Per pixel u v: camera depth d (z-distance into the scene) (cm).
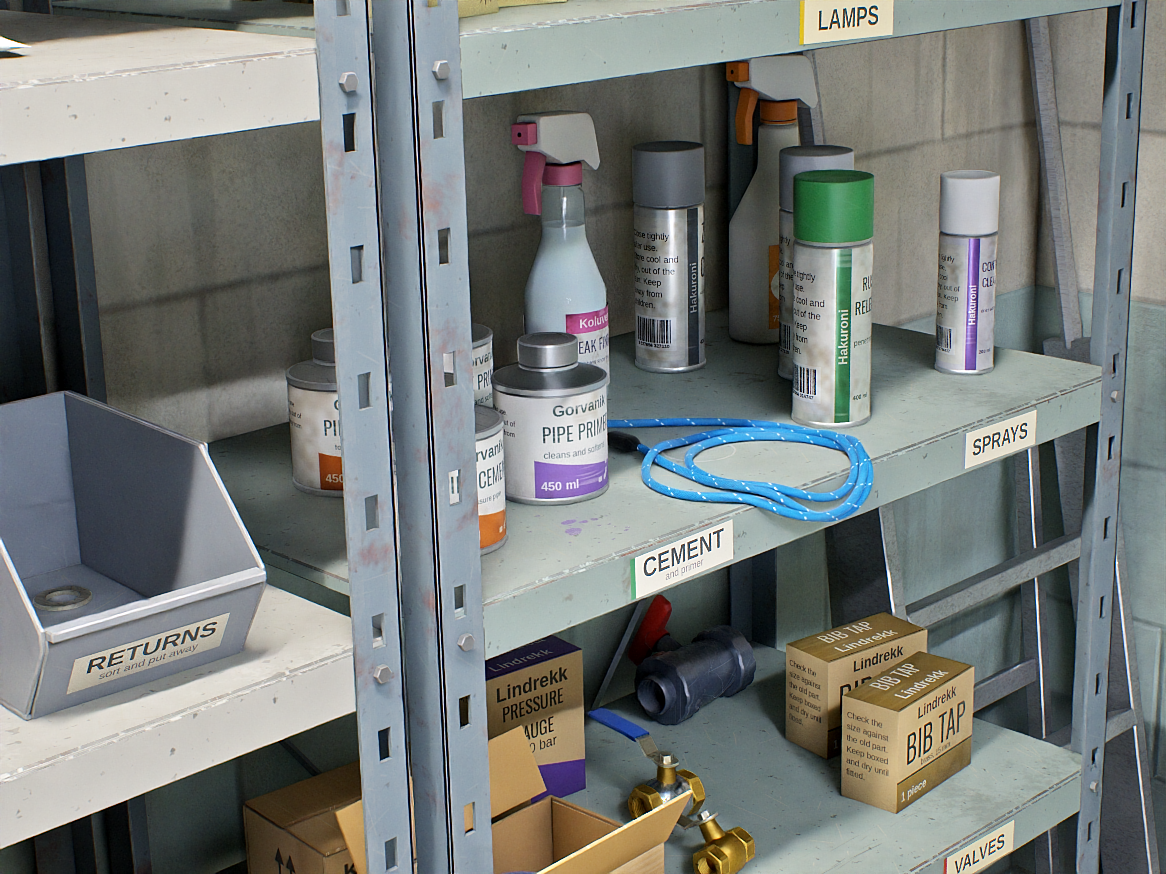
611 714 186.3
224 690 117.8
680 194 178.4
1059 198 236.8
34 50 115.3
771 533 149.5
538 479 147.9
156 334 162.2
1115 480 182.9
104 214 156.8
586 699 206.6
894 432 163.8
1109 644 187.9
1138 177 236.4
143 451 127.3
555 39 125.1
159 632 116.3
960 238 176.5
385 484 122.2
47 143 102.2
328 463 150.7
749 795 186.2
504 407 147.7
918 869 172.8
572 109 189.5
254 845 162.6
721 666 202.4
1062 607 257.5
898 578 213.4
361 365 119.1
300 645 124.0
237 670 120.6
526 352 147.7
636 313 183.8
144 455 127.3
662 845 155.5
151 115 106.1
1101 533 183.0
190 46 115.4
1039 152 245.1
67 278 151.5
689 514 145.7
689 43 133.5
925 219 231.5
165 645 117.4
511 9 133.4
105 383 158.0
